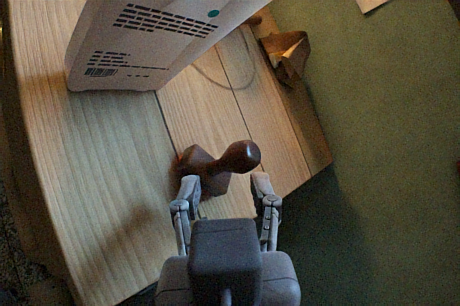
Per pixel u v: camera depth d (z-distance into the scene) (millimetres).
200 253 80
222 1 154
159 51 188
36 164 162
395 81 419
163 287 93
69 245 160
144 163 223
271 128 383
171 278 96
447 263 398
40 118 171
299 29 511
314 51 501
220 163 227
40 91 176
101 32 143
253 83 388
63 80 192
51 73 186
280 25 534
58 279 676
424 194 416
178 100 273
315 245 574
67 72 175
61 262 165
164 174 234
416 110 405
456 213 382
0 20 239
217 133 299
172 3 141
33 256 495
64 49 199
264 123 374
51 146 172
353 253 519
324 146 501
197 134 277
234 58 374
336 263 547
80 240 167
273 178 348
